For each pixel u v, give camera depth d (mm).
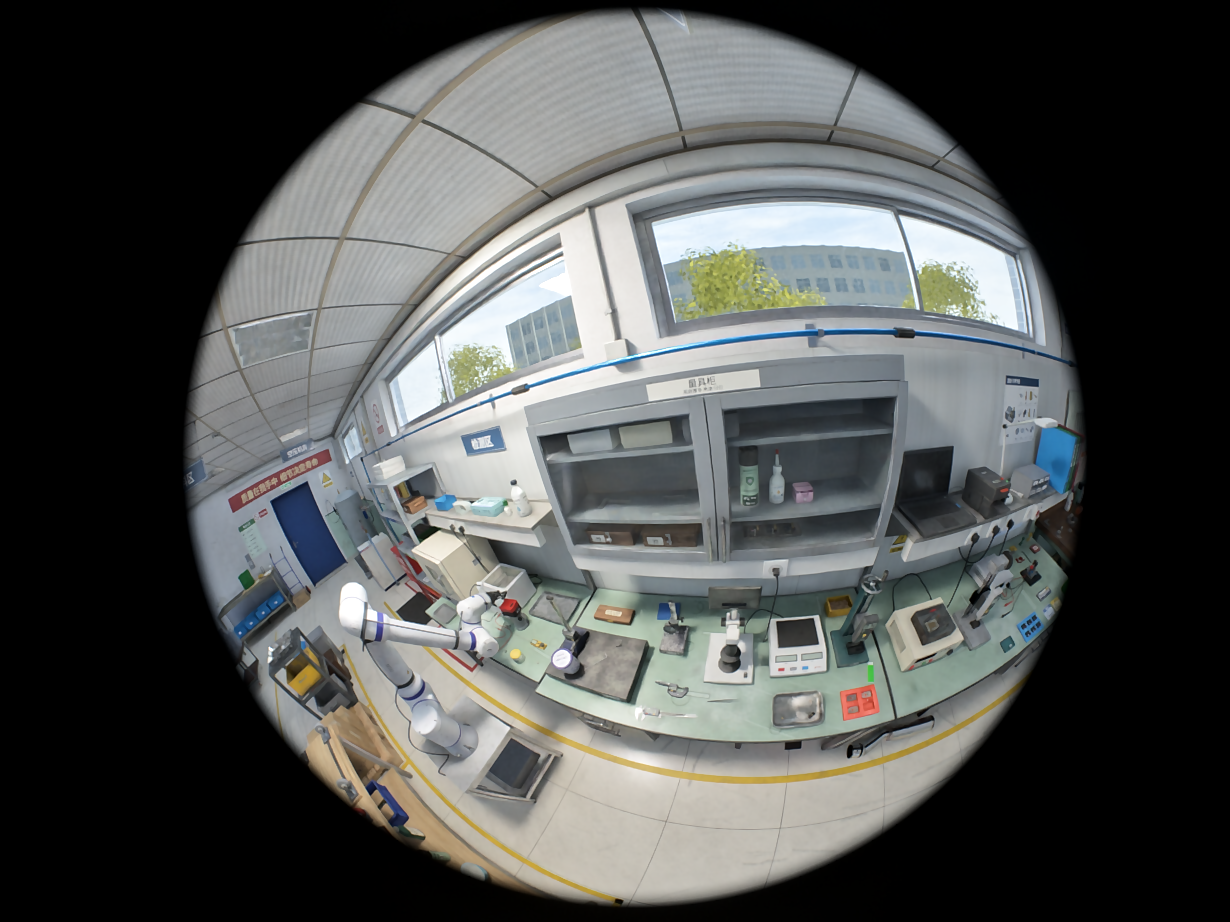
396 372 1599
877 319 553
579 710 697
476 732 585
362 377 1698
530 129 303
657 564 874
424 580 1768
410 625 574
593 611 1247
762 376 568
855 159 261
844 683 513
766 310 770
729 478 675
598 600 1325
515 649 961
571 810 460
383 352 1367
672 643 940
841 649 637
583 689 775
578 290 857
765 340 734
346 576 2644
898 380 438
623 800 541
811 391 522
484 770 415
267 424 838
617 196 655
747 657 786
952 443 543
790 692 574
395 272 706
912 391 578
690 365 846
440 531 1495
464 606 860
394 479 1317
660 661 893
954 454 548
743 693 655
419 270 811
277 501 1736
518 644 1047
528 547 1524
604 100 243
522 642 1060
